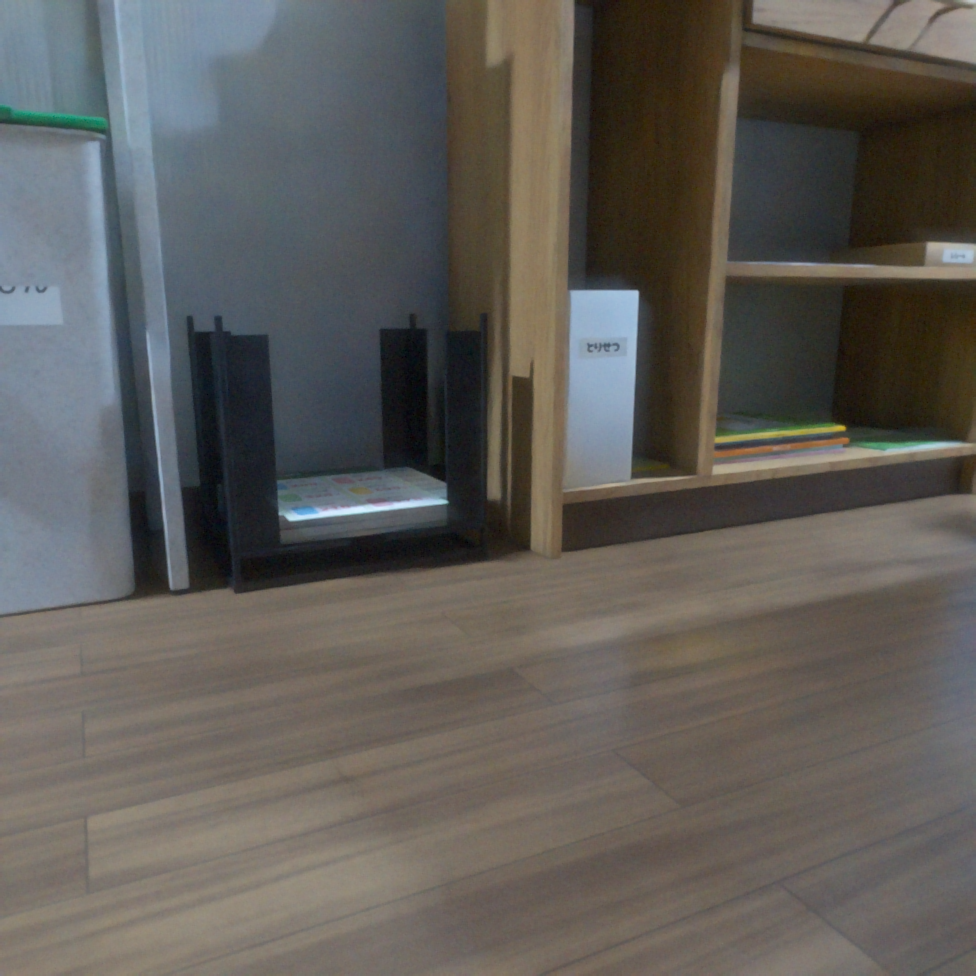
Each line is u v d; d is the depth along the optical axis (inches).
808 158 56.01
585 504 41.02
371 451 50.01
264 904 16.60
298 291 46.17
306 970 14.92
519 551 41.05
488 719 24.10
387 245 47.80
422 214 48.31
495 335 42.37
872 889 16.91
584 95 47.96
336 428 48.77
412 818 19.40
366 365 48.75
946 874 17.34
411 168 47.47
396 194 47.41
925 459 50.05
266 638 30.26
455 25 42.87
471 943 15.53
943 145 52.14
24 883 17.26
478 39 40.78
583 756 22.05
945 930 15.77
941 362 53.73
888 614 32.16
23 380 30.94
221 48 41.99
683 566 38.42
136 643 29.88
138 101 30.57
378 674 27.16
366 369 48.81
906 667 27.39
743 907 16.42
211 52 41.83
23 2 38.09
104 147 32.16
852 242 58.85
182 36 41.13
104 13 38.80
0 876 17.48
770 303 57.23
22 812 19.74
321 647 29.40
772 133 54.29
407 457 46.79
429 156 47.77
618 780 20.91
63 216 30.26
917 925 15.91
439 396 51.18
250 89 42.97
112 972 14.90
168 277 43.15
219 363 32.81
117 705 25.13
